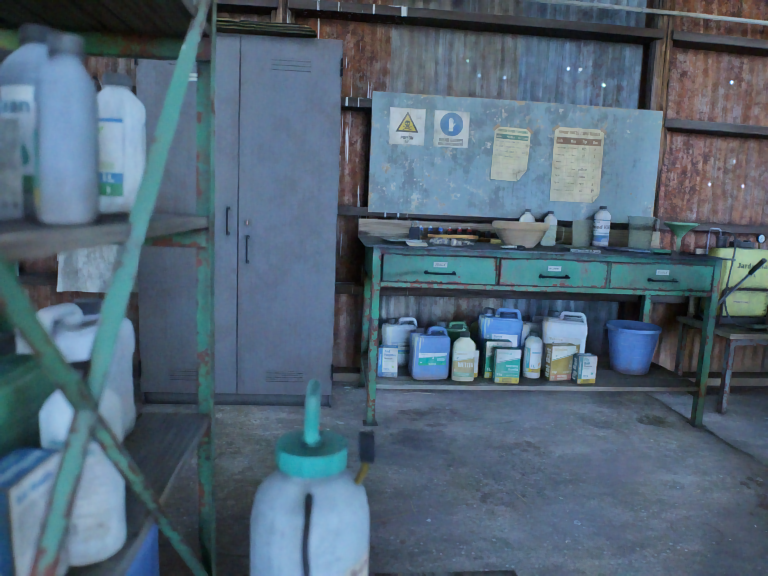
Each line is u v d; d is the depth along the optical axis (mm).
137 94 2596
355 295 3433
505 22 3136
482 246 2785
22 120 660
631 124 3263
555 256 2666
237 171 2686
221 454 2315
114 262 3071
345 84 3260
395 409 2929
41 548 468
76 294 3300
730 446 2615
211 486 1150
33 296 3276
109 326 593
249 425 2632
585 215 3317
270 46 2618
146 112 2611
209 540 1199
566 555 1719
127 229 652
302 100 2665
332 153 2713
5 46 1007
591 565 1672
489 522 1892
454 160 3204
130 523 746
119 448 608
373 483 2131
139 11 901
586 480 2220
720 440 2672
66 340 854
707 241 3597
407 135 3160
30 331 435
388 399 3077
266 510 779
